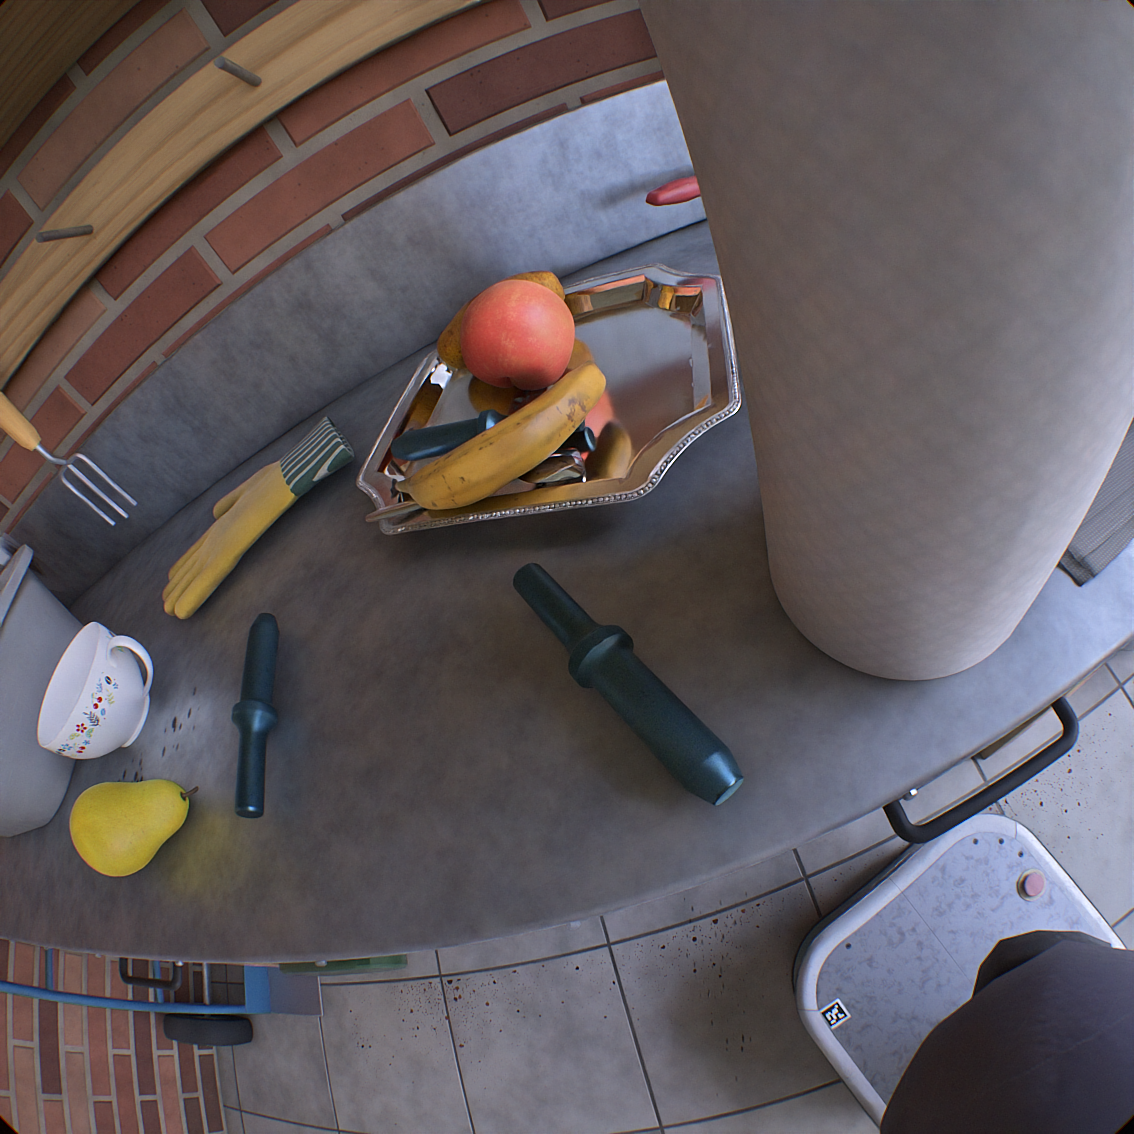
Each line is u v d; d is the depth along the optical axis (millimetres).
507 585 282
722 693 204
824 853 810
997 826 533
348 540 367
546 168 411
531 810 205
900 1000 457
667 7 57
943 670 164
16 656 334
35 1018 505
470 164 393
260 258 427
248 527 402
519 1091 706
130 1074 617
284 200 391
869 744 169
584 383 294
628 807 191
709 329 320
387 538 348
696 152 87
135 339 432
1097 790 619
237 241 404
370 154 384
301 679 302
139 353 444
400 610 303
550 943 889
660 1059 681
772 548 193
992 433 80
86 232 303
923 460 94
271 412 525
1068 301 53
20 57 135
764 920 781
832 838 820
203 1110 708
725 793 164
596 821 192
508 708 238
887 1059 413
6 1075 342
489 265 473
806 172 65
